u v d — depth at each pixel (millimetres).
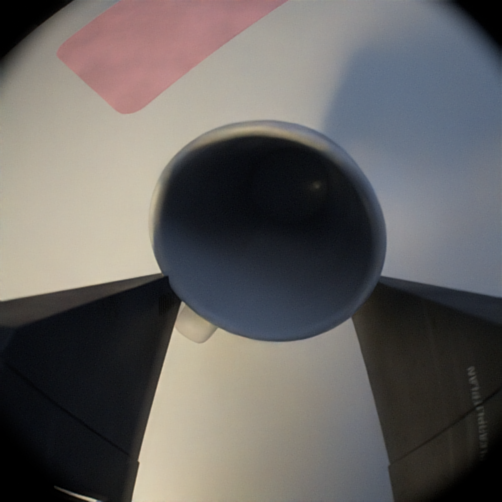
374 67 323
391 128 297
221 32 364
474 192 268
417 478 57
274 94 325
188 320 126
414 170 281
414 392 64
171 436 235
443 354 54
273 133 77
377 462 213
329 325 101
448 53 321
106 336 64
